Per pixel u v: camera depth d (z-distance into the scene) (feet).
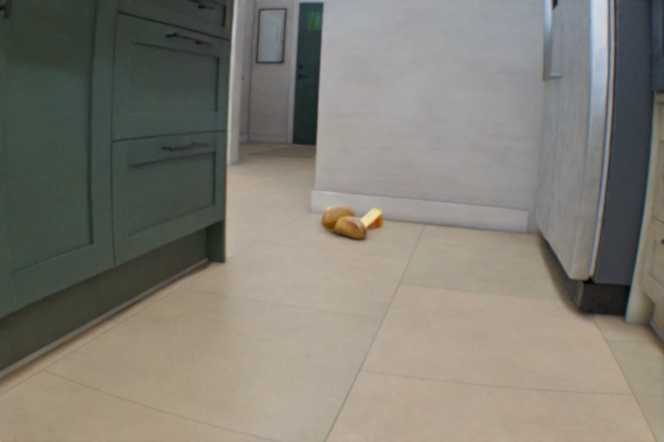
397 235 7.549
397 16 8.006
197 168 5.062
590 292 4.546
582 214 4.436
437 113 8.126
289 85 24.011
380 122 8.375
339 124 8.546
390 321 4.415
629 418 2.774
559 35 5.780
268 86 24.312
